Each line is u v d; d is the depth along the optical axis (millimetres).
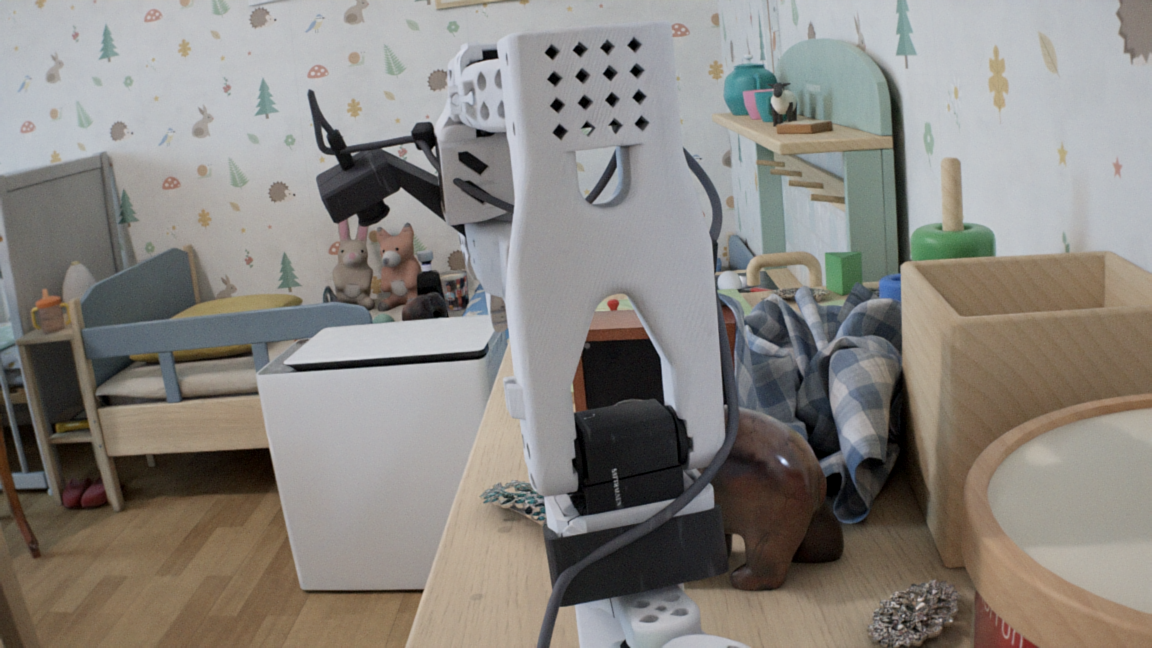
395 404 1760
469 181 456
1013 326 441
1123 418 363
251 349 2384
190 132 2872
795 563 505
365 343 1841
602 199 2925
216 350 2374
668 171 298
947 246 657
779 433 472
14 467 2685
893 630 413
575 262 297
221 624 1763
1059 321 438
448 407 1755
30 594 1880
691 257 305
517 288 296
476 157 452
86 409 2304
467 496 630
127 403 2287
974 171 887
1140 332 434
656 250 302
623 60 288
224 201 2925
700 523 318
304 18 2792
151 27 2789
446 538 573
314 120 456
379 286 2990
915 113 1053
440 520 1812
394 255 2721
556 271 296
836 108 1314
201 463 2634
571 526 313
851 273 1050
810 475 469
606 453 311
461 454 1776
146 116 2858
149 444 2275
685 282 306
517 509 597
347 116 2865
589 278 299
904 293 568
